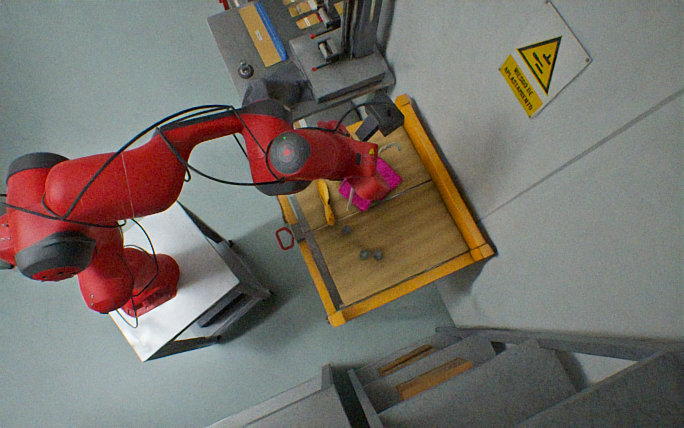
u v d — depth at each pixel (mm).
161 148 608
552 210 936
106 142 2269
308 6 1549
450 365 1361
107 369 1951
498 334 1266
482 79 989
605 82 671
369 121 718
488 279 1426
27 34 2458
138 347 1195
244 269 1876
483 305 1565
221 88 2362
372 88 1459
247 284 1382
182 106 2330
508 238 1180
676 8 529
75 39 2450
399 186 1354
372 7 1201
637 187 694
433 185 1355
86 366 1955
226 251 1886
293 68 1474
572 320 1036
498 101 965
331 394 1096
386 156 1382
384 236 1309
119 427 1884
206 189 2197
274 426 1074
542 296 1128
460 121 1172
